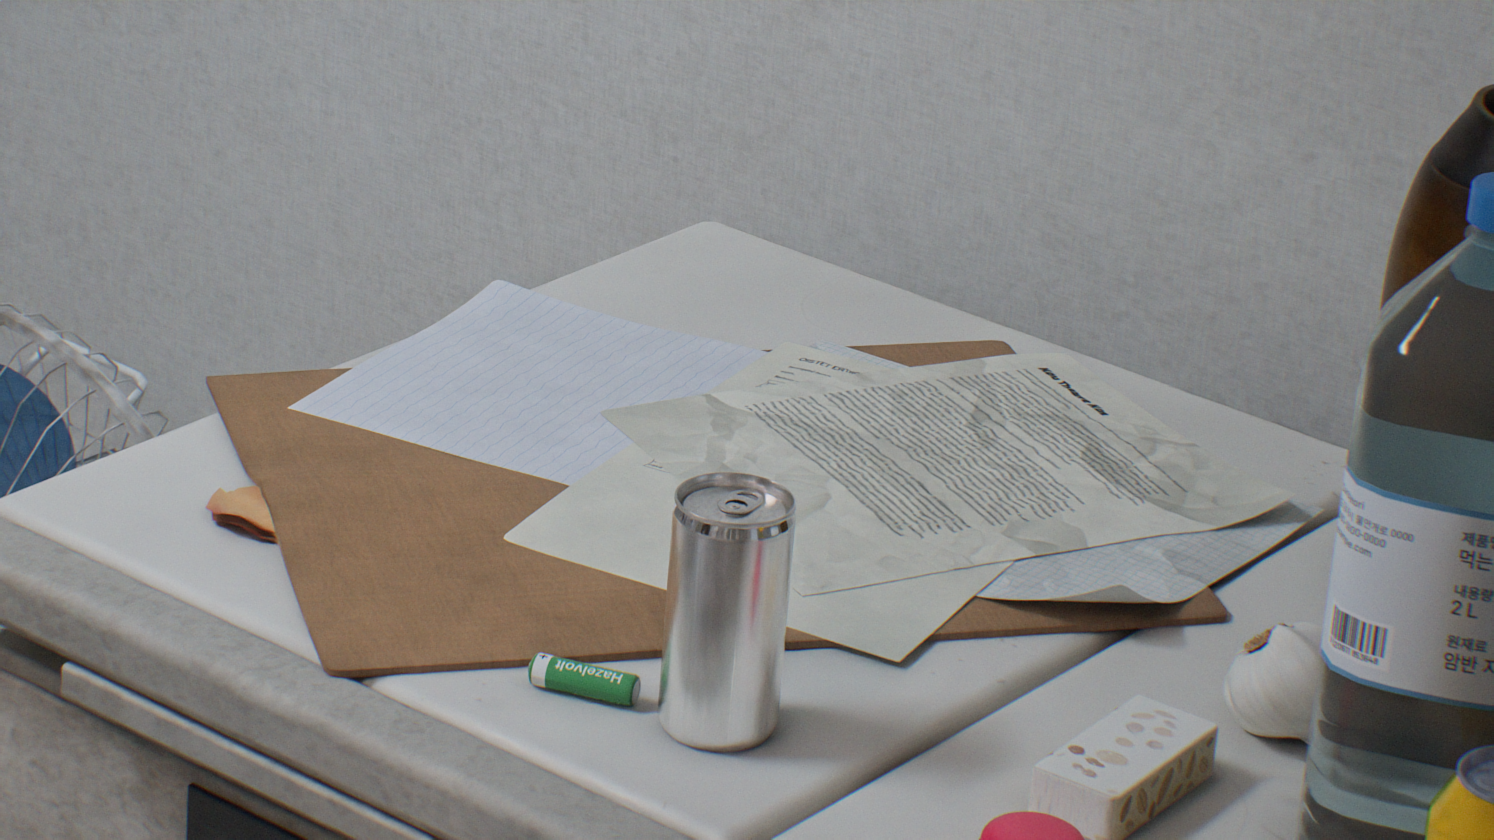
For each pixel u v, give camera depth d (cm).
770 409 223.6
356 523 207.9
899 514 213.0
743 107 257.5
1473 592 175.7
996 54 244.7
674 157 261.9
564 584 204.3
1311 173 233.4
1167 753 188.5
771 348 232.7
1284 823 188.5
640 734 192.1
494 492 212.5
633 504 212.3
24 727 209.9
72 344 264.6
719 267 242.8
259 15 281.6
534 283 272.0
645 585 204.7
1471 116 190.4
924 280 252.1
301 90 280.9
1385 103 229.3
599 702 194.6
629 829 184.3
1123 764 187.3
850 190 253.9
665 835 184.0
